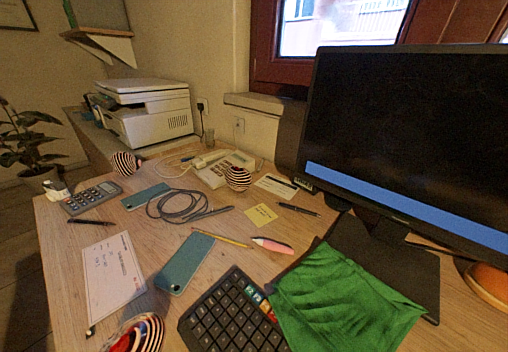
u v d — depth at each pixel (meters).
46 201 0.570
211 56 0.861
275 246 0.437
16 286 1.036
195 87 1.030
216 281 0.381
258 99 0.735
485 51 0.240
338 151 0.415
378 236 0.460
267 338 0.290
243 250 0.445
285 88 0.766
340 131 0.397
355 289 0.367
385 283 0.375
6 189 1.755
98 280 0.373
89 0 1.101
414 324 0.329
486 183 0.281
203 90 0.992
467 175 0.292
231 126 0.945
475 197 0.295
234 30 0.731
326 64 0.368
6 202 1.605
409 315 0.326
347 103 0.368
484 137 0.266
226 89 0.873
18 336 0.855
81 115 1.358
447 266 0.426
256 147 0.879
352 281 0.373
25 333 0.864
